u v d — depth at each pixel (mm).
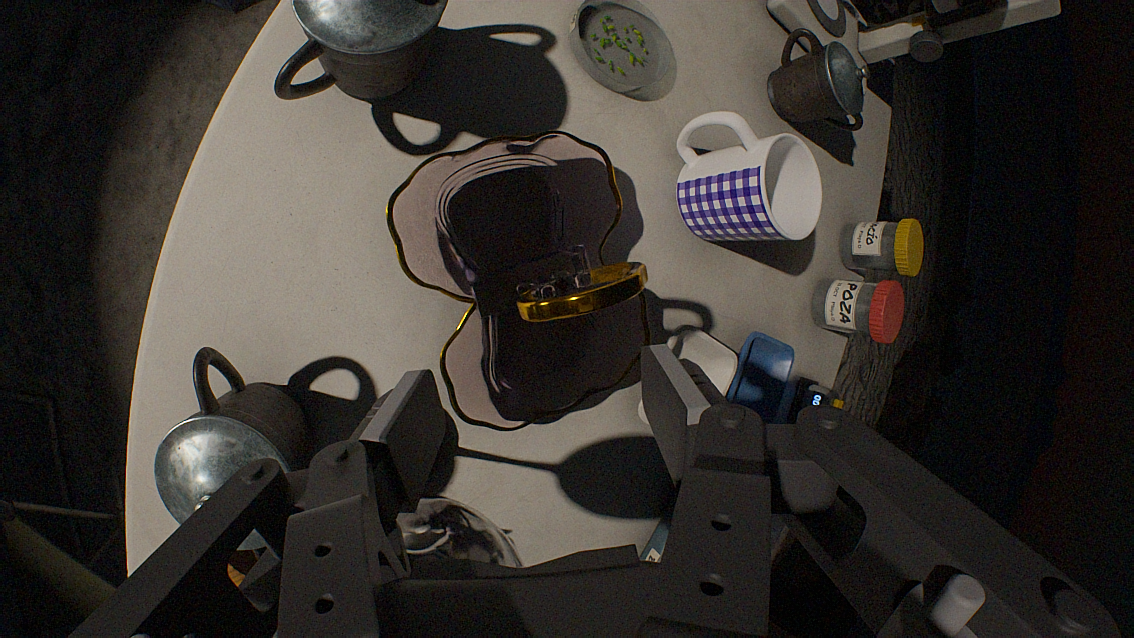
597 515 345
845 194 452
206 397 140
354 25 134
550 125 269
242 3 594
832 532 60
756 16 342
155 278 171
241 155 184
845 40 371
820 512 64
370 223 229
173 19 524
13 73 354
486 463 290
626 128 296
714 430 66
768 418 401
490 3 232
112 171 535
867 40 368
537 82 259
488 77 244
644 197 313
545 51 257
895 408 2424
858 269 491
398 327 248
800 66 313
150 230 609
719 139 340
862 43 376
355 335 236
